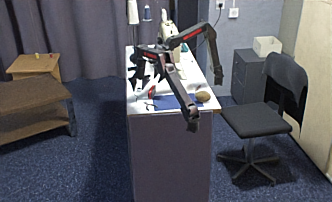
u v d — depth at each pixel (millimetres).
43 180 2630
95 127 3301
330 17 2338
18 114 3245
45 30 4059
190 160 2101
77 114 3544
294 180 2567
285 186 2510
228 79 3762
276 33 3575
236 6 3405
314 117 2601
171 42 1994
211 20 3443
